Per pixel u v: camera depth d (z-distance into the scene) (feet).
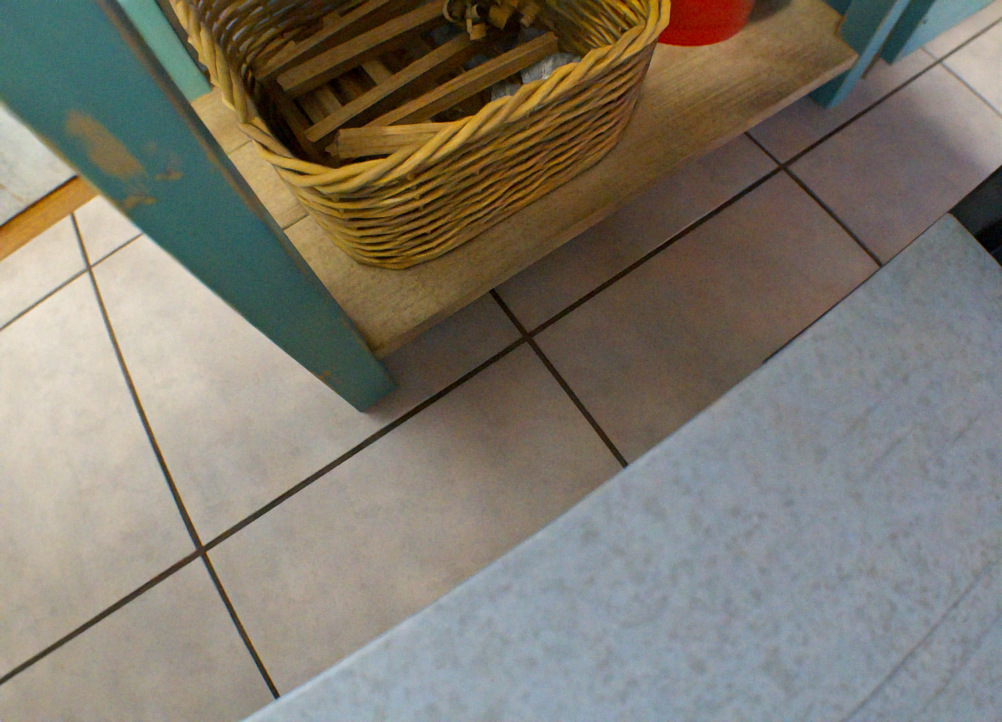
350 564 1.231
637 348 1.406
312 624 1.183
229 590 1.211
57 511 1.280
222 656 1.156
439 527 1.259
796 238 1.513
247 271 0.693
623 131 1.355
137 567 1.229
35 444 1.347
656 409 1.347
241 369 1.413
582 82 0.952
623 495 0.548
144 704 1.111
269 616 1.190
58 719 1.089
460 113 1.357
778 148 1.632
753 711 0.467
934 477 0.539
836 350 0.596
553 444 1.322
